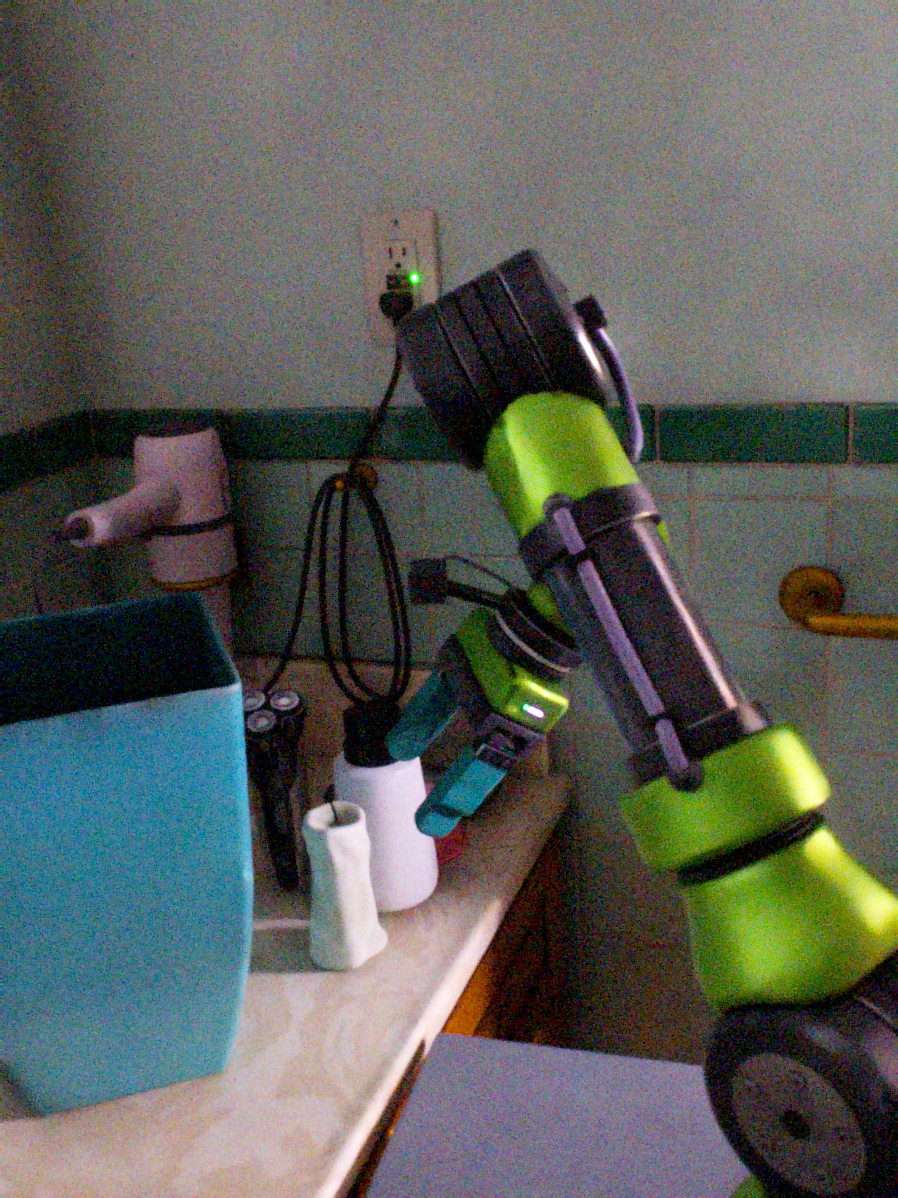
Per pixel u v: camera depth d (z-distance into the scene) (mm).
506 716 827
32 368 1197
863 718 1072
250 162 1120
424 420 1126
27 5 1149
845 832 1111
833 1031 435
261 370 1182
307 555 1147
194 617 893
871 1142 430
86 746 700
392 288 1099
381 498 1171
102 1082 797
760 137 963
